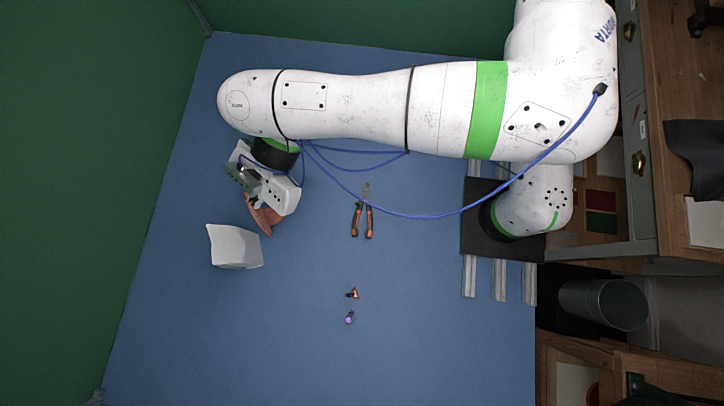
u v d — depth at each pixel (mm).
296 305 867
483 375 817
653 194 989
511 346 833
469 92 326
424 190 944
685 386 988
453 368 822
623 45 1213
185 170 972
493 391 807
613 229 1559
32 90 581
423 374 820
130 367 835
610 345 1476
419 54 1062
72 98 656
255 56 1071
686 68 1021
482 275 880
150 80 863
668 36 1052
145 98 853
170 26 913
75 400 756
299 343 843
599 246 1186
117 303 848
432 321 852
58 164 645
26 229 601
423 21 935
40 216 623
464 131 341
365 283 879
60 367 707
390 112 363
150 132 888
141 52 820
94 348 792
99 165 740
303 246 908
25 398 639
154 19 849
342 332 848
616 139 1663
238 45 1083
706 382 990
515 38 368
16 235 585
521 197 673
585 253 1257
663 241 904
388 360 829
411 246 903
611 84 306
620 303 1510
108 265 802
